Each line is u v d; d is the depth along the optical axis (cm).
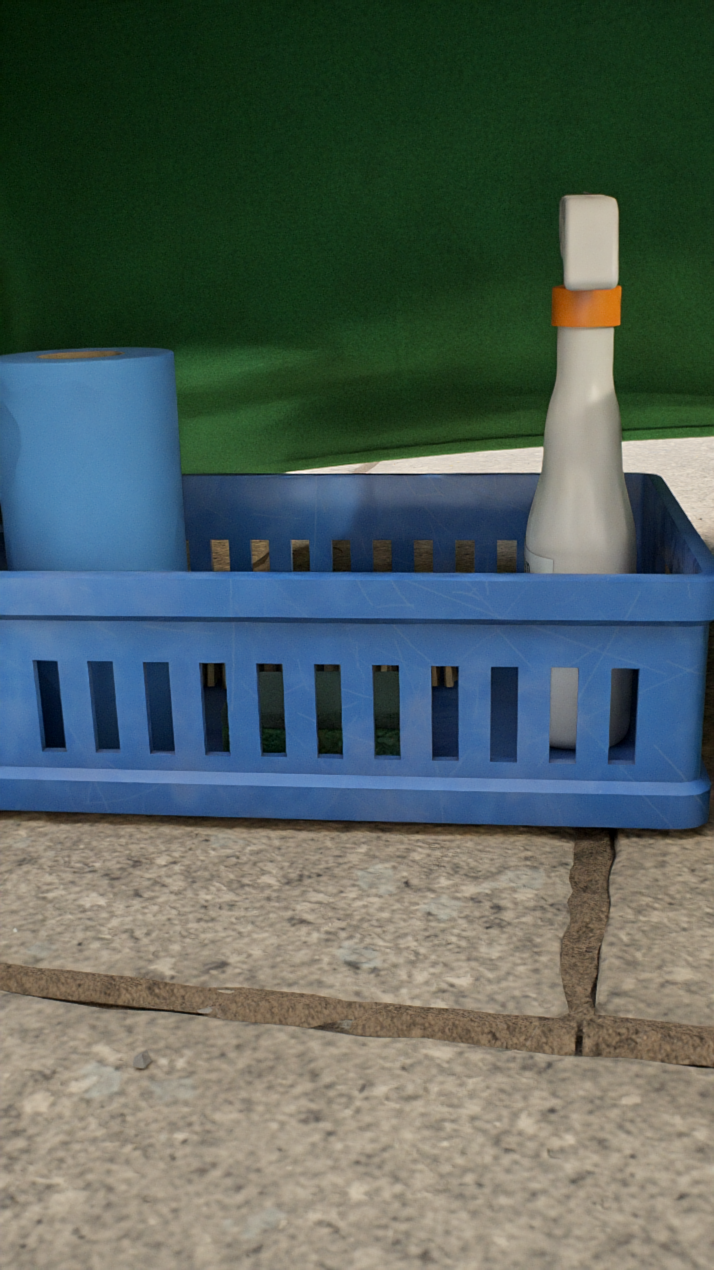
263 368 120.8
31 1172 36.6
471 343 116.9
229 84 110.3
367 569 79.6
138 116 112.4
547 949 47.9
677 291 111.2
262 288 117.7
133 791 58.1
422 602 53.9
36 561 60.0
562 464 60.8
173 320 120.1
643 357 115.7
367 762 56.9
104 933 49.7
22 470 58.8
